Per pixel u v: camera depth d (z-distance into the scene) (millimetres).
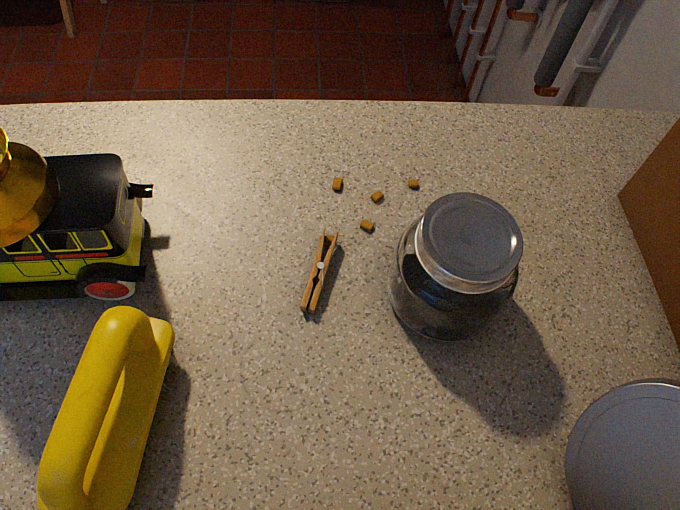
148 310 432
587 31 1096
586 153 558
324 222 487
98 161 387
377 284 462
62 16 1900
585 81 1116
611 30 1009
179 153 511
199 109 540
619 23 981
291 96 1784
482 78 1723
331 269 465
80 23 1886
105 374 323
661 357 451
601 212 521
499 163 539
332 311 446
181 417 394
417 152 536
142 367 374
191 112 537
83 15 1909
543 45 1297
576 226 510
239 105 547
